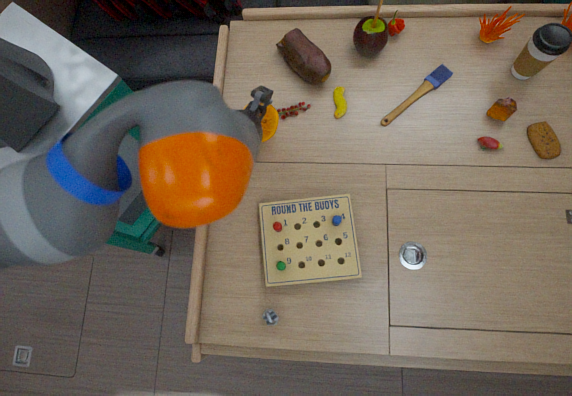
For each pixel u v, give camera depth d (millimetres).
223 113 375
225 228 672
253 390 1257
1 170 378
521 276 605
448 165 667
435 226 640
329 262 616
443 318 600
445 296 608
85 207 375
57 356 1346
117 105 364
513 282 604
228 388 1266
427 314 604
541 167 652
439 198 652
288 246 630
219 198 355
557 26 604
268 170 694
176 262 1398
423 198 654
